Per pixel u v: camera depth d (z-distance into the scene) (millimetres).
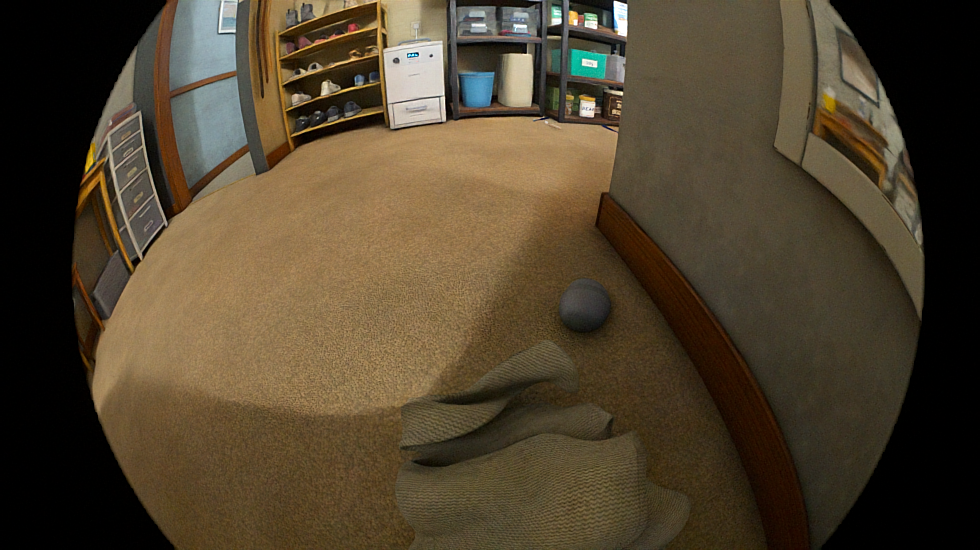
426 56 1140
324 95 1256
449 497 177
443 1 1229
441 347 395
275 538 138
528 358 299
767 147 185
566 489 180
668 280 404
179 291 448
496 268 520
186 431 192
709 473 220
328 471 241
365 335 405
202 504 107
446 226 625
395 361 374
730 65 187
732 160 246
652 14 264
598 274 507
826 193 119
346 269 520
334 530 181
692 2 179
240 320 404
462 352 389
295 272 514
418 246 571
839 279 114
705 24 185
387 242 584
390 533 195
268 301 447
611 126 1478
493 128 1291
